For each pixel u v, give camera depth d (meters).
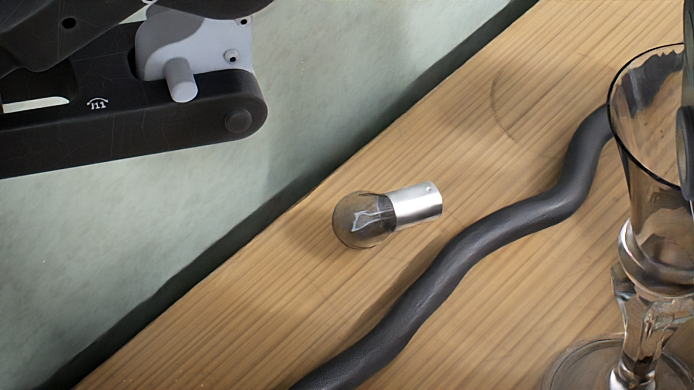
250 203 0.739
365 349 0.658
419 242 0.712
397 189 0.712
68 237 0.639
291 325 0.679
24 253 0.621
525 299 0.696
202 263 0.732
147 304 0.713
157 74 0.334
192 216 0.705
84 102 0.328
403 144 0.748
